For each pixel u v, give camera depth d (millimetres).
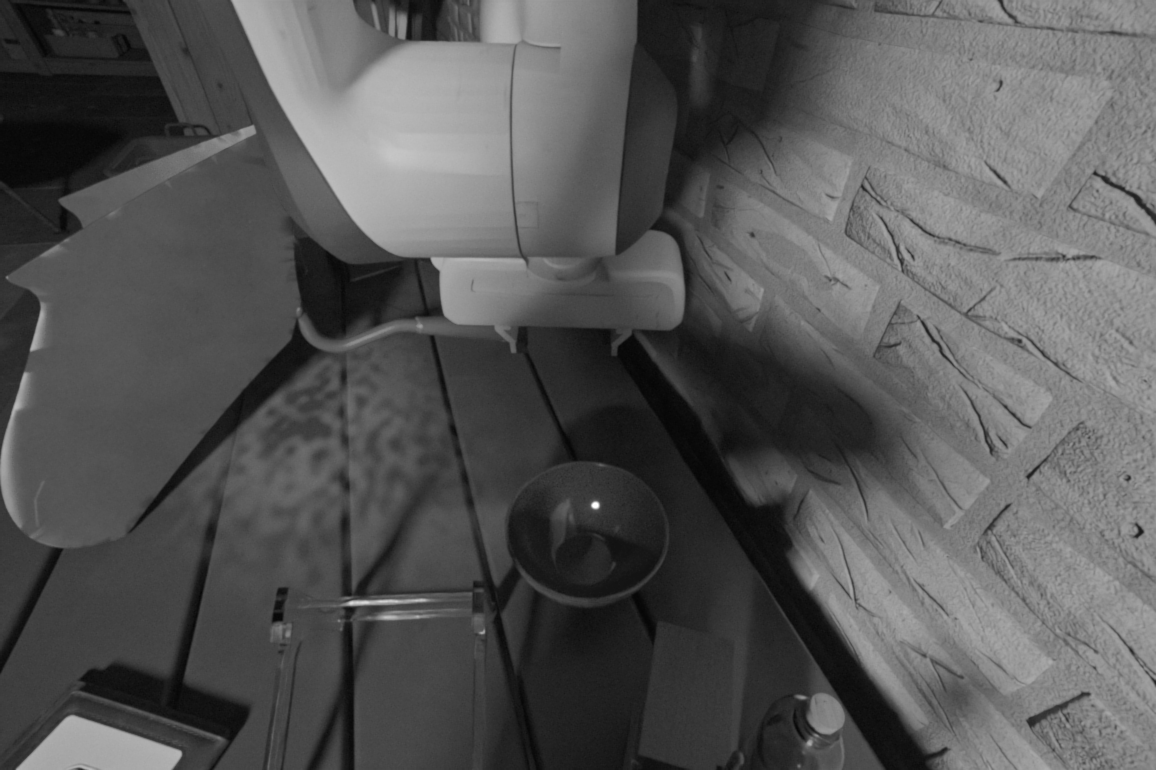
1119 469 243
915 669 370
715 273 524
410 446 497
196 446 485
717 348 551
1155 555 237
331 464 476
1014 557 293
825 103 357
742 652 364
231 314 446
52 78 3810
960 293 293
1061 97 238
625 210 227
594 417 538
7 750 305
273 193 425
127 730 307
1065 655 281
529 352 623
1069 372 252
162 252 391
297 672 342
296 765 305
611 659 357
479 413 535
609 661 356
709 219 522
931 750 376
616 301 429
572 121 209
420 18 1842
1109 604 256
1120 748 264
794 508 475
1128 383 232
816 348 409
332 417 522
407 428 515
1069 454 259
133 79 3959
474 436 511
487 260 400
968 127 276
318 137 202
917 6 289
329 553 408
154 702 328
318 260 765
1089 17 226
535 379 582
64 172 2516
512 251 250
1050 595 280
